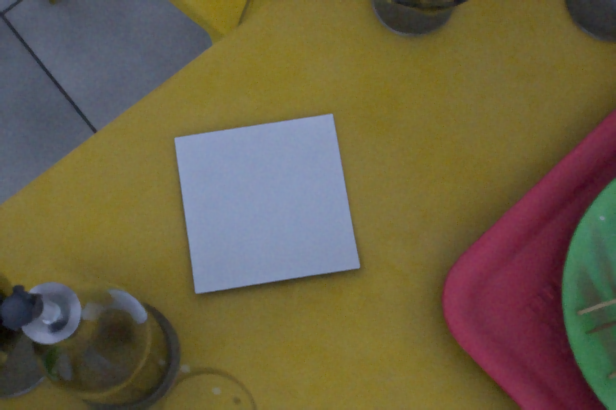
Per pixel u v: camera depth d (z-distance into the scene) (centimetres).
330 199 77.5
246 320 75.7
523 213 75.0
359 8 81.2
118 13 161.9
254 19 81.0
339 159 78.2
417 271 76.4
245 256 76.4
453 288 73.7
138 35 161.0
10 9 162.1
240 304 75.9
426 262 76.6
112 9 162.0
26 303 47.3
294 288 76.2
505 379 72.3
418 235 77.1
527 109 79.2
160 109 79.3
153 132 78.9
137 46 160.6
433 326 75.5
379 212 77.5
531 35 80.6
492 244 74.5
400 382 74.6
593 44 80.4
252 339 75.4
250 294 76.1
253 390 74.5
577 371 74.2
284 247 76.6
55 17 161.8
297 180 77.9
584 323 73.0
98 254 76.8
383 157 78.4
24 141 157.2
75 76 159.5
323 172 78.0
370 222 77.3
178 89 79.7
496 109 79.2
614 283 74.8
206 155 78.3
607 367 72.5
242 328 75.5
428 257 76.7
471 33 80.7
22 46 160.7
